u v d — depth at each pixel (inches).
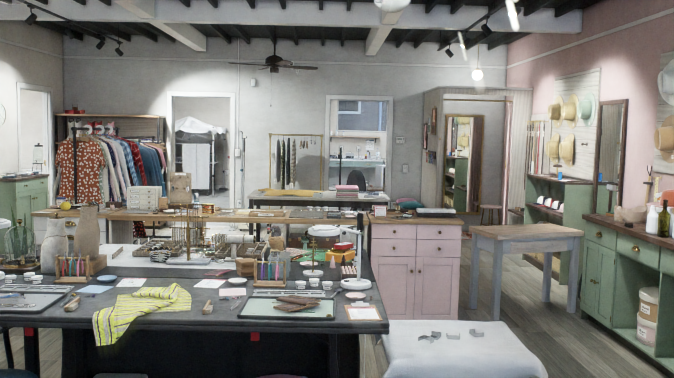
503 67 375.37
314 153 378.65
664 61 196.41
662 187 197.89
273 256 125.31
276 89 374.34
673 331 158.70
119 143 236.26
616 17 232.01
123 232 194.25
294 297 94.71
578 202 249.46
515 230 207.79
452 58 374.51
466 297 230.56
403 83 375.45
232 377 142.59
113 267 115.43
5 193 284.20
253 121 375.99
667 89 188.16
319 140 377.92
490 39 356.26
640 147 212.55
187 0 254.74
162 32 341.08
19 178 287.72
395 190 381.89
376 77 374.78
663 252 155.19
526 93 326.57
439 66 374.58
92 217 110.44
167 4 259.83
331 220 183.83
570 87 273.76
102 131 234.22
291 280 109.43
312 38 369.43
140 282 104.67
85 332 136.93
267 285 103.40
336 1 261.19
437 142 328.47
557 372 159.04
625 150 223.39
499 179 382.46
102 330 84.73
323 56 372.91
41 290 97.35
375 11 261.80
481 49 374.30
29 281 103.37
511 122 334.73
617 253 181.59
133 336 139.76
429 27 263.93
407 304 188.26
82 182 215.62
